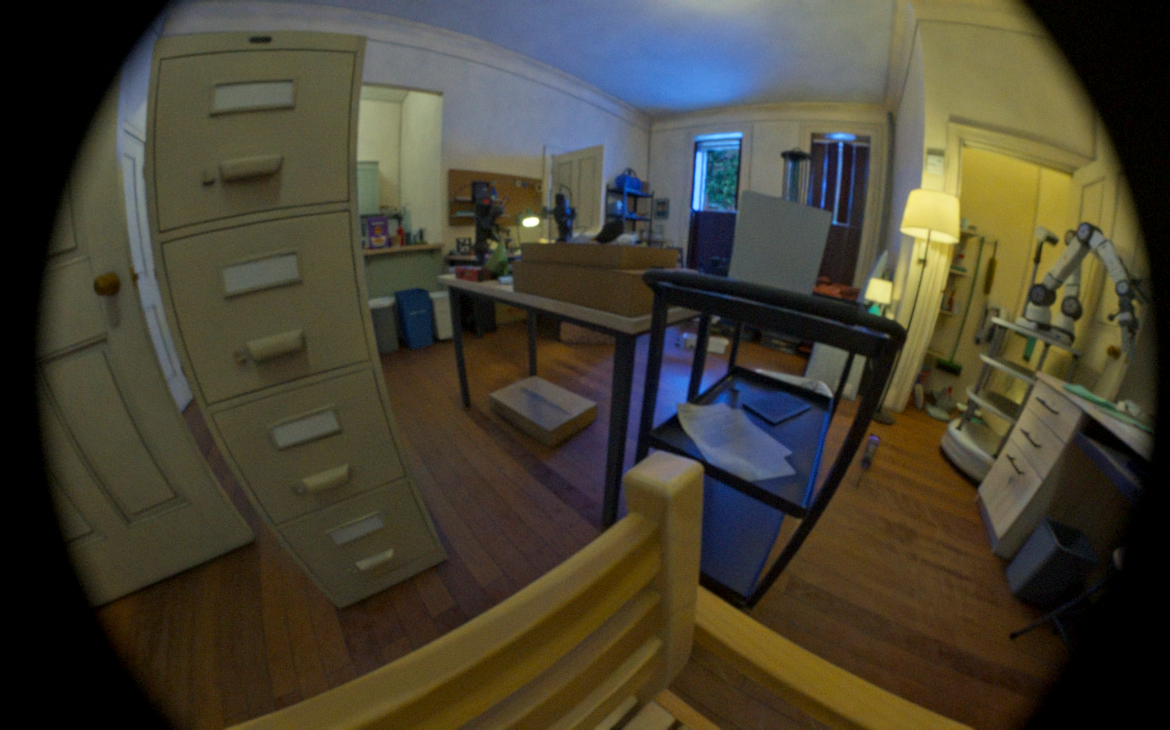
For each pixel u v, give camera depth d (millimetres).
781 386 1013
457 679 70
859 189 2876
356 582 583
